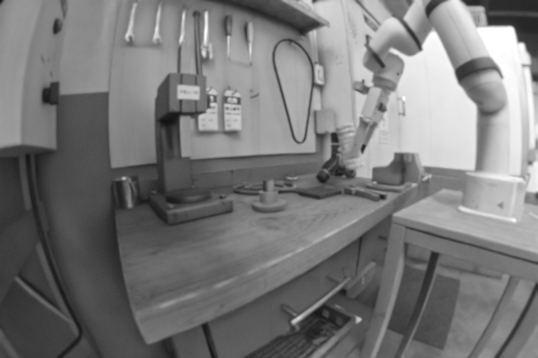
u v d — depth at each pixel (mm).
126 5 447
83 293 493
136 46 514
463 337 720
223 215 452
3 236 167
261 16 796
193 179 716
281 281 274
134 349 606
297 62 975
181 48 401
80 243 493
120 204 502
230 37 724
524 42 2628
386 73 484
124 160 561
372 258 574
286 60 927
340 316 815
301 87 1012
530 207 284
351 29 922
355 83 543
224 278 223
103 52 459
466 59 223
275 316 323
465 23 201
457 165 1322
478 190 296
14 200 337
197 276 225
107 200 548
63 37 248
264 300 301
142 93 563
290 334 799
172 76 384
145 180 610
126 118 545
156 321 166
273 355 708
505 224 234
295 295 349
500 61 849
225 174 797
